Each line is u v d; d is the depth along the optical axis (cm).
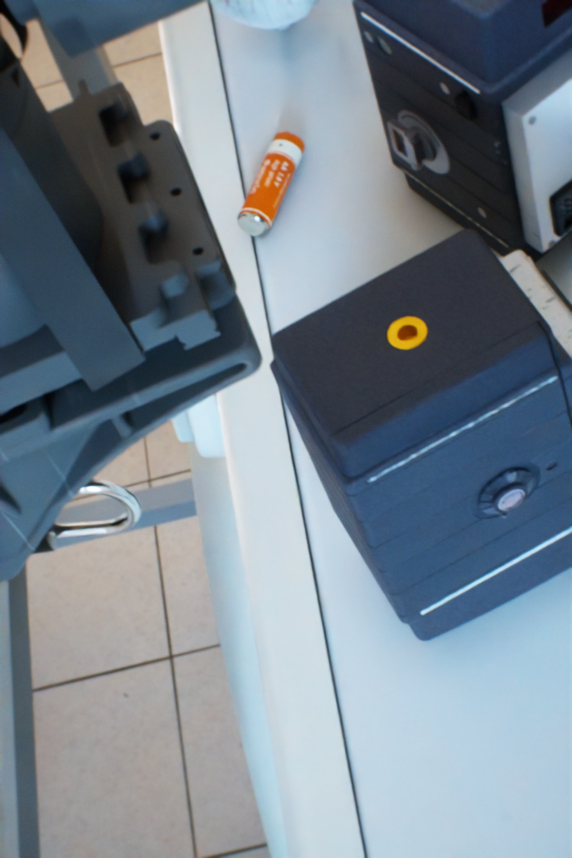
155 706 161.4
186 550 170.3
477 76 62.8
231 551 83.9
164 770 157.6
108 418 40.8
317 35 81.6
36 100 37.4
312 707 62.4
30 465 44.2
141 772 158.0
